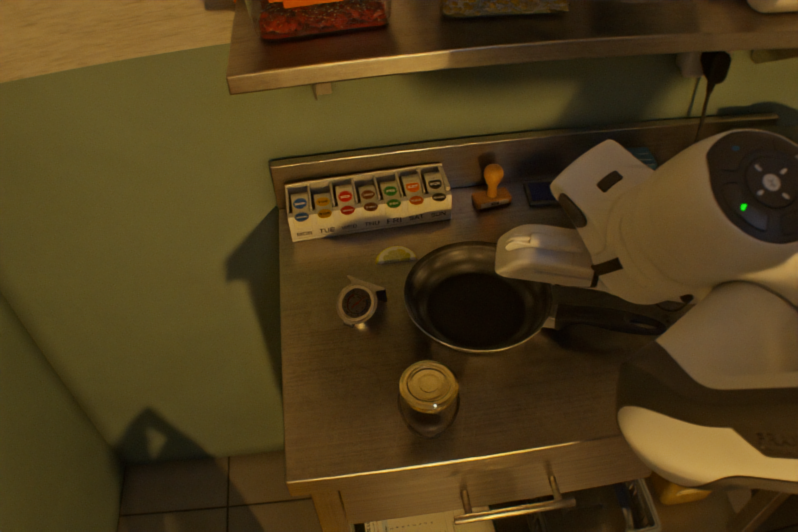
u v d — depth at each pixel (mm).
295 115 979
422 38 691
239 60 686
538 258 513
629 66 967
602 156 474
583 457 786
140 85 910
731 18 701
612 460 804
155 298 1237
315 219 992
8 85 878
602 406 770
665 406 334
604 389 787
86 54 863
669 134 1043
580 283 559
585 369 811
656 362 352
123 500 1626
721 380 310
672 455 339
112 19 831
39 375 1291
